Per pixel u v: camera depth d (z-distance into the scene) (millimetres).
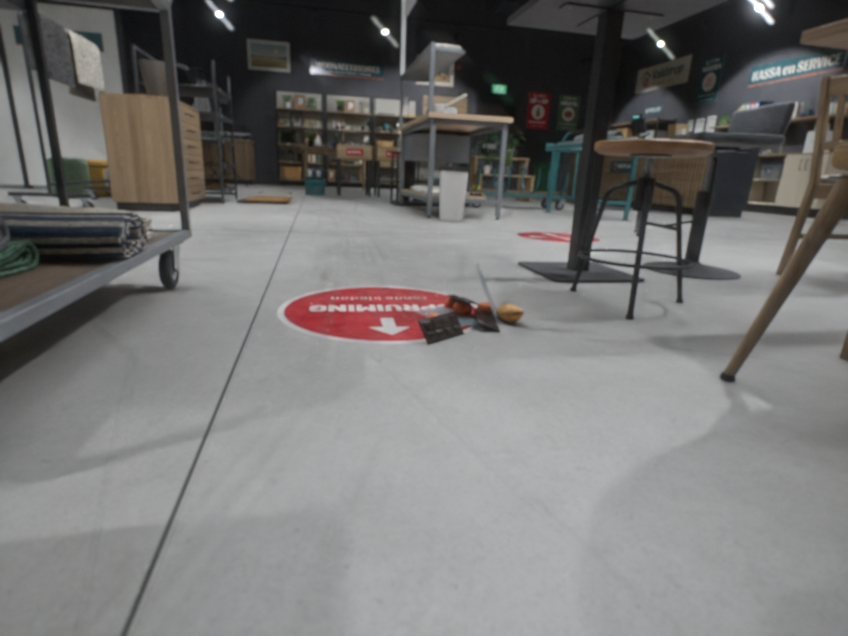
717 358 1121
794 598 472
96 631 409
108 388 844
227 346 1063
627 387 941
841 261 2767
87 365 934
